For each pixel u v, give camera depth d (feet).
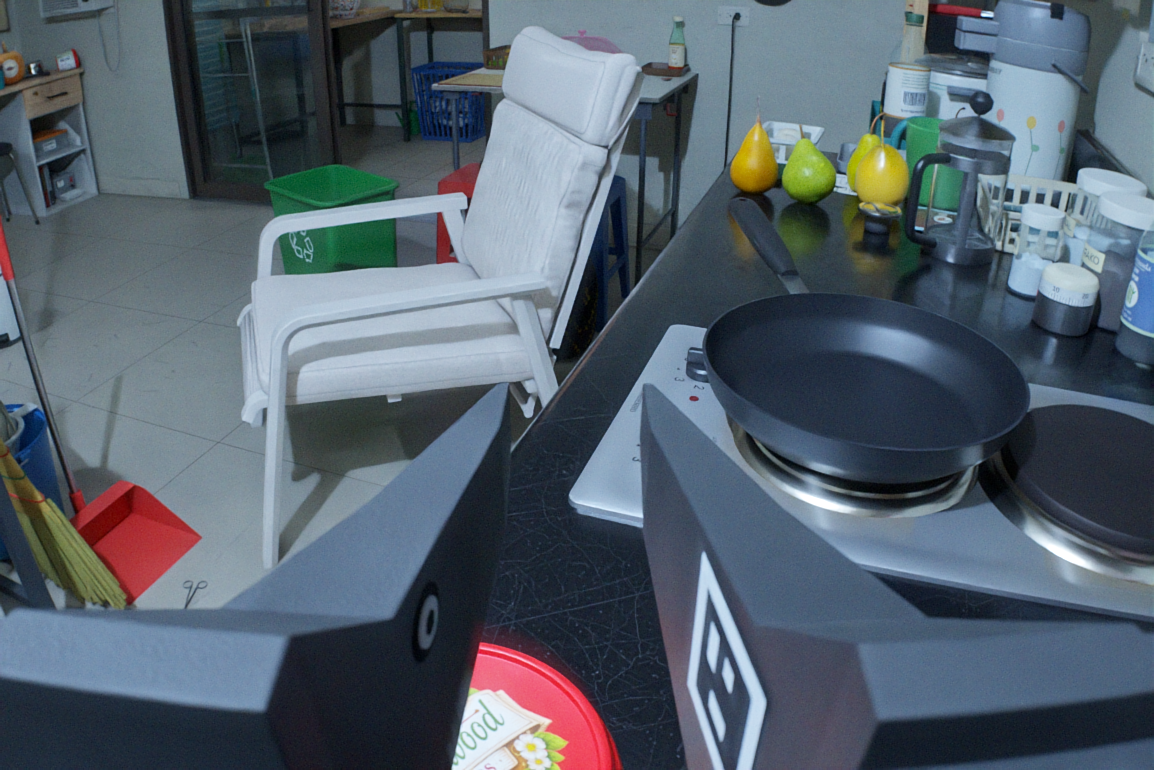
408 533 0.283
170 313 9.641
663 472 0.342
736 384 2.094
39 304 10.028
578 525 1.750
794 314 2.274
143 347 8.850
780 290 2.839
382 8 16.828
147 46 12.825
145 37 12.757
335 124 12.503
